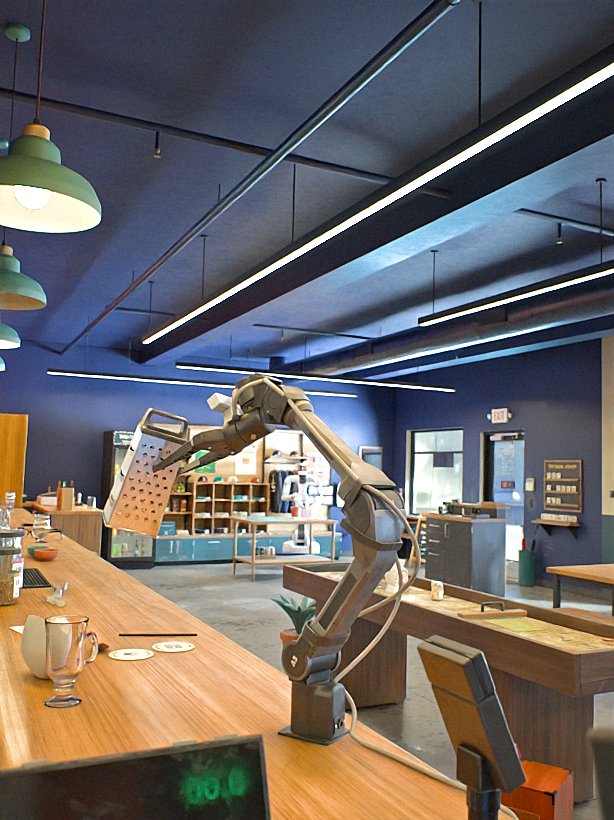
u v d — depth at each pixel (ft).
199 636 6.223
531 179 12.913
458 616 12.138
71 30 10.032
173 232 18.672
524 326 22.117
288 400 4.125
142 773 2.126
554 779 9.587
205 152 13.863
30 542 13.164
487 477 37.151
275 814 3.041
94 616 6.919
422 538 38.573
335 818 3.020
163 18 9.717
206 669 5.211
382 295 24.783
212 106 12.080
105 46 10.404
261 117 12.419
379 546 3.657
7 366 35.125
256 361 40.809
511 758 2.434
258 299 23.772
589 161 12.101
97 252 20.602
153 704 4.410
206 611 25.333
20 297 10.312
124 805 2.074
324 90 11.477
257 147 12.886
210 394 39.530
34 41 10.314
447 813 3.089
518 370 35.078
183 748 2.201
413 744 13.410
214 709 4.351
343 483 3.795
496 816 2.500
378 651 15.520
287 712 4.333
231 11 9.532
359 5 9.340
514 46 10.142
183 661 5.408
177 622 6.758
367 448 43.546
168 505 37.473
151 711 4.283
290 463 40.293
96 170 14.838
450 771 12.225
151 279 23.448
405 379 43.758
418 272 21.813
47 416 35.805
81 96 11.847
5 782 1.975
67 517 28.876
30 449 35.379
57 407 36.033
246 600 27.655
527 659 10.020
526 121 8.323
